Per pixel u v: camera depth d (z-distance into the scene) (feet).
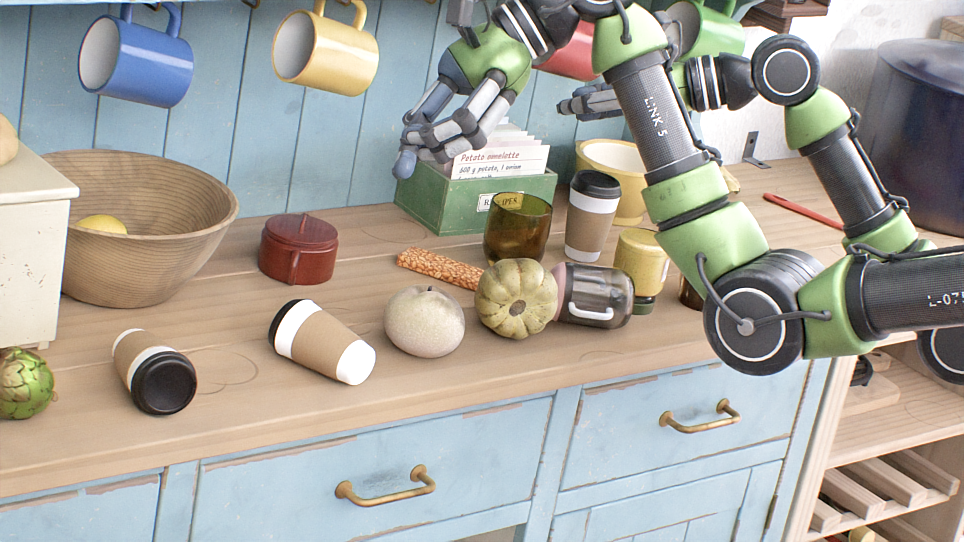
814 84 6.671
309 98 7.784
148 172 7.249
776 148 9.920
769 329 5.675
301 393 6.513
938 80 9.074
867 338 5.621
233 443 6.231
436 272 7.613
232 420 6.249
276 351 6.684
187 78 6.539
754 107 9.674
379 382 6.698
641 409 7.607
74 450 5.888
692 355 7.558
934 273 5.461
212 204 7.122
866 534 9.680
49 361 6.389
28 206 6.132
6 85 6.901
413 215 8.183
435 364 6.913
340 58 6.921
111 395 6.253
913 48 9.407
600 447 7.544
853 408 9.289
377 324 7.134
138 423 6.116
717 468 8.104
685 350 7.517
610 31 5.776
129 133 7.313
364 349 6.560
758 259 5.813
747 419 8.087
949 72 9.134
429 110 5.810
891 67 9.250
